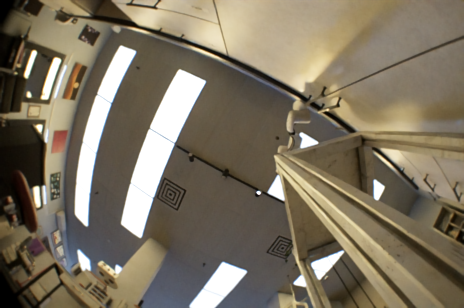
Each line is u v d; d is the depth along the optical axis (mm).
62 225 2682
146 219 2894
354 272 3061
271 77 626
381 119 407
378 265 68
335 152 456
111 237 2975
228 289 3056
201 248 2953
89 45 2145
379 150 653
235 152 2781
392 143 323
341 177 502
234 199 2853
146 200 2857
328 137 2758
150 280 2081
